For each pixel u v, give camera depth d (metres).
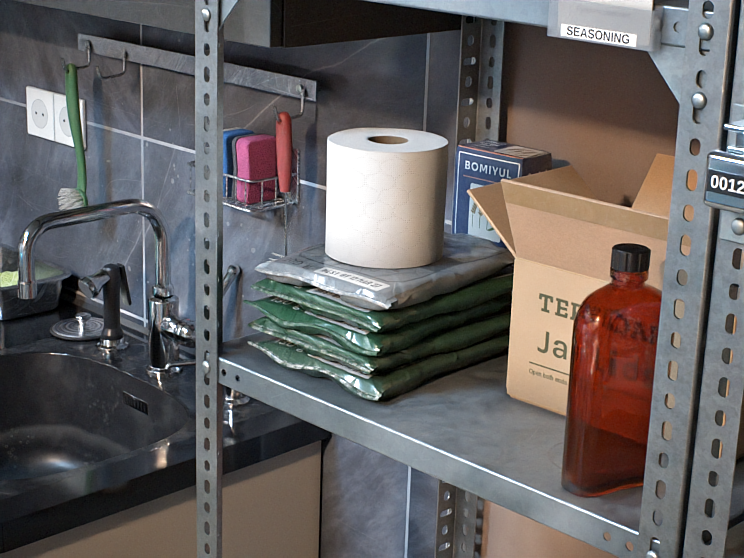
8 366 2.288
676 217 1.090
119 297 2.310
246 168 2.031
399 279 1.443
